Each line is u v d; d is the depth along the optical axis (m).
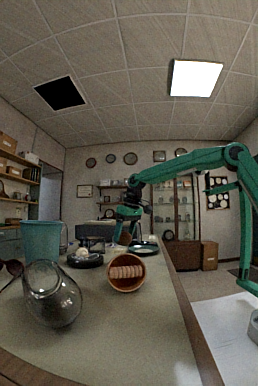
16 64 1.061
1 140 1.440
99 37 0.960
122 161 3.204
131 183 0.524
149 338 0.157
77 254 0.493
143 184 0.534
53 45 0.965
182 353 0.121
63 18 0.711
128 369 0.103
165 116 2.296
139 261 0.343
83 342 0.144
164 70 1.374
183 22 0.770
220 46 0.930
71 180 3.319
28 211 2.201
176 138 3.044
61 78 1.396
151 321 0.198
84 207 3.176
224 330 0.283
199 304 0.451
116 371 0.099
